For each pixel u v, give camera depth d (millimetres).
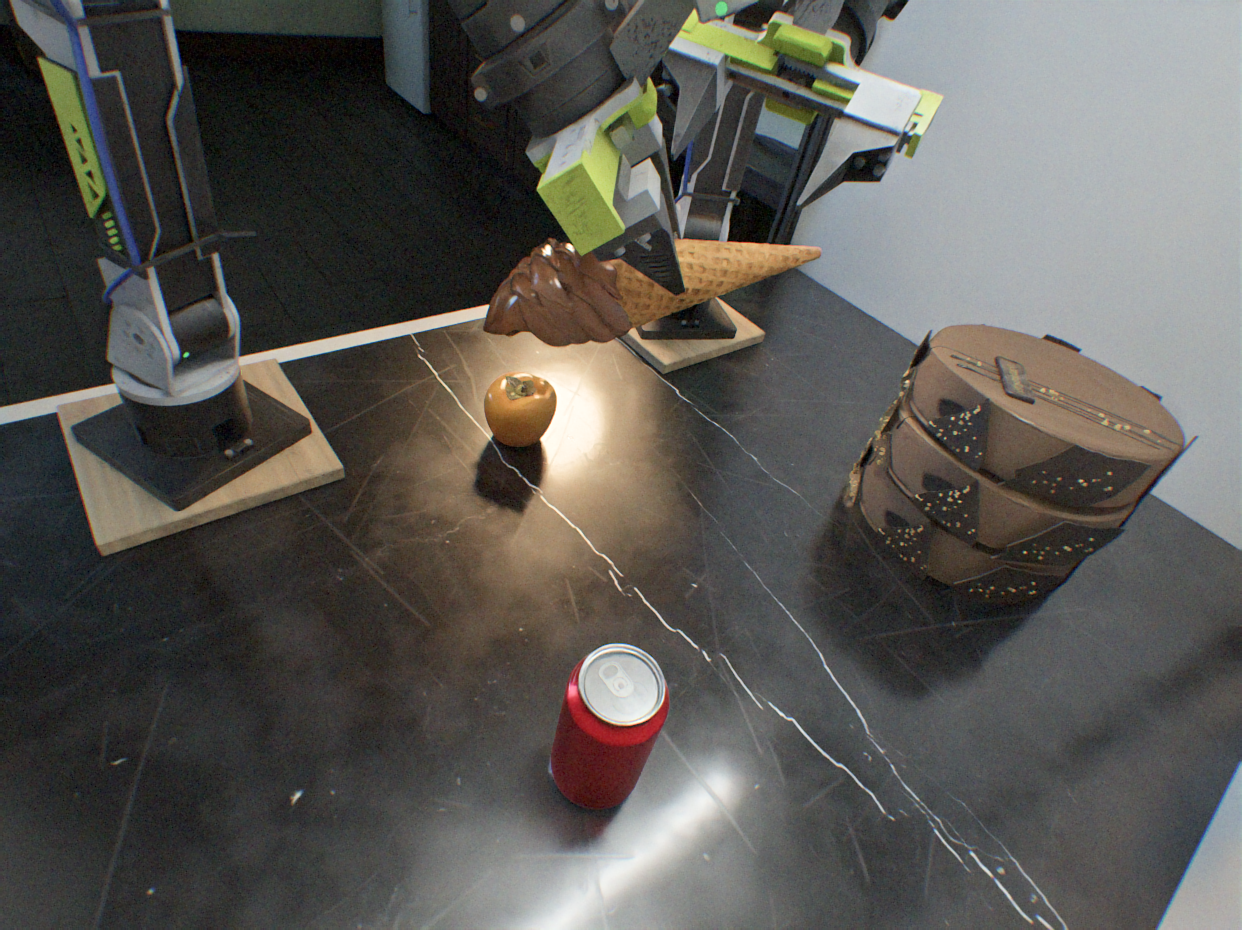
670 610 609
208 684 490
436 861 433
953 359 650
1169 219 777
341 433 701
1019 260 914
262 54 3769
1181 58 727
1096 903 485
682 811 482
